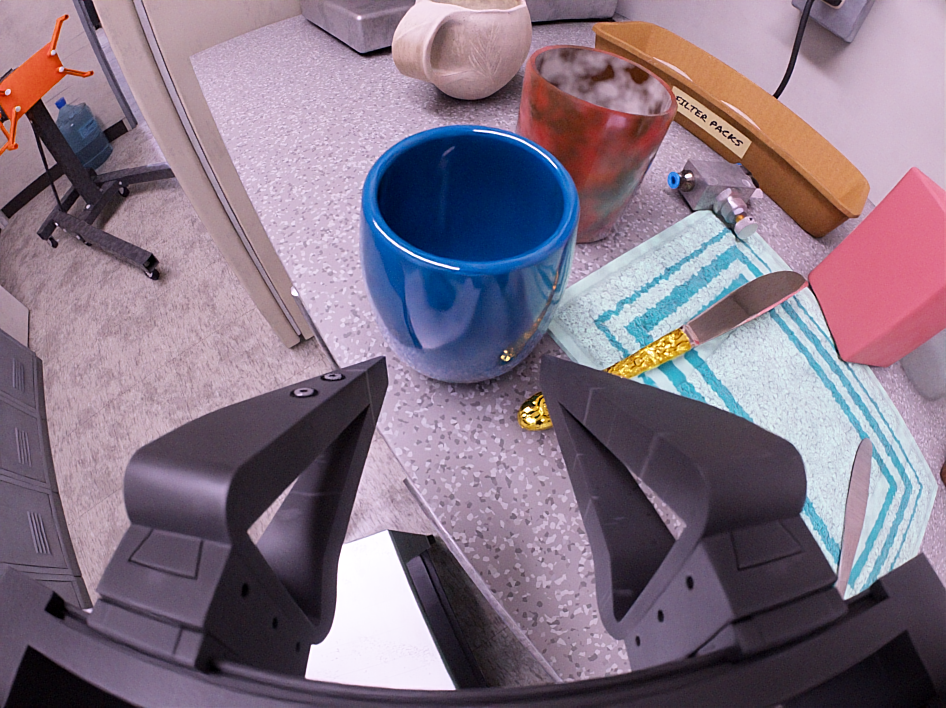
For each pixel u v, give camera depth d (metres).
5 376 0.788
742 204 0.238
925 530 0.167
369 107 0.293
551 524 0.169
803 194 0.259
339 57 0.339
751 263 0.245
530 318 0.133
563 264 0.125
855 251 0.197
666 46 0.362
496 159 0.148
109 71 1.342
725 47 0.399
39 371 1.012
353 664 0.258
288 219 0.233
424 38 0.220
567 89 0.212
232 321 1.198
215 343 1.160
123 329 1.149
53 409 0.984
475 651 0.857
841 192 0.295
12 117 0.627
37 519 0.697
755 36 0.352
